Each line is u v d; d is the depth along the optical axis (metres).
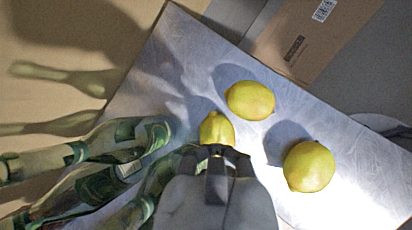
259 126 0.389
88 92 0.420
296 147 0.336
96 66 0.394
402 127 0.956
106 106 0.499
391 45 1.057
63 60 0.333
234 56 0.394
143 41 0.461
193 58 0.414
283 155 0.381
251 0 0.929
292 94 0.373
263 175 0.391
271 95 0.327
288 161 0.331
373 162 0.351
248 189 0.143
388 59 1.061
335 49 1.093
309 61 1.114
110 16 0.353
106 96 0.475
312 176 0.301
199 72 0.412
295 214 0.381
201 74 0.411
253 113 0.327
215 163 0.136
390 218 0.349
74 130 0.462
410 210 0.343
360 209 0.358
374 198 0.353
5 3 0.239
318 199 0.371
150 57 0.436
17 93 0.310
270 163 0.387
